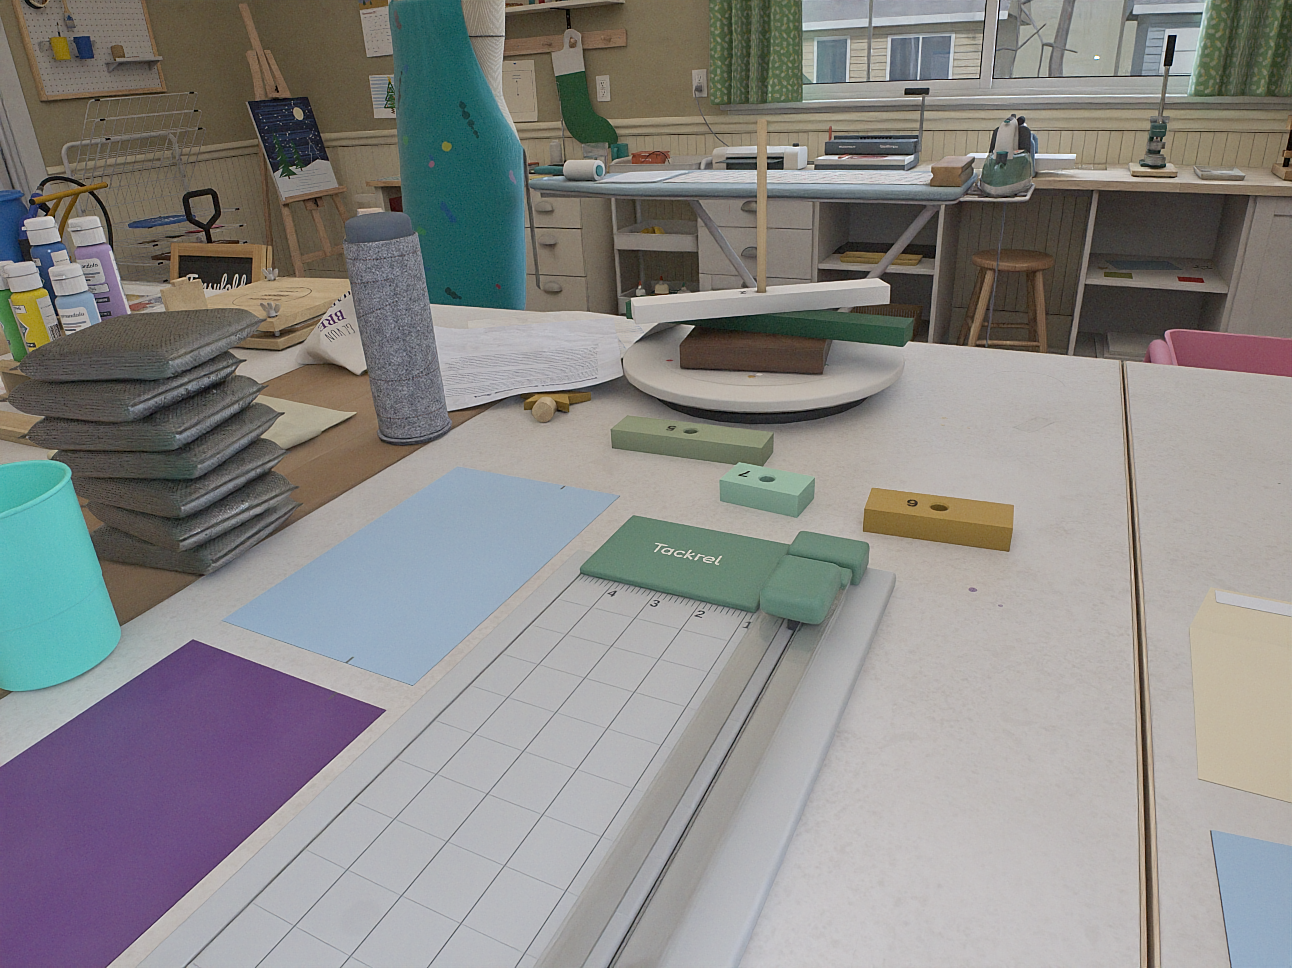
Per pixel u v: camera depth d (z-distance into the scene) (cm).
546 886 28.3
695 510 54.9
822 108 346.9
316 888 28.6
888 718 36.5
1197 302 313.2
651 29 365.4
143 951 27.8
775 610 39.4
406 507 57.5
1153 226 309.5
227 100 450.4
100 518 52.3
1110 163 310.0
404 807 31.8
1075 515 51.6
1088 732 34.9
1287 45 266.7
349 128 460.8
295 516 57.1
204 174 445.9
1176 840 29.7
